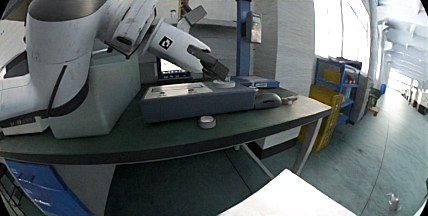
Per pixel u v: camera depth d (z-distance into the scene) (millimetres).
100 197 375
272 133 322
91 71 191
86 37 85
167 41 172
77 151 178
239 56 720
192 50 201
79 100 128
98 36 133
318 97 1089
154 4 116
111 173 558
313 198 125
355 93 1457
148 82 815
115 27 130
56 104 91
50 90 75
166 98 293
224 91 342
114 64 308
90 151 189
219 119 342
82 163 182
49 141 174
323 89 1247
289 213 115
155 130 285
